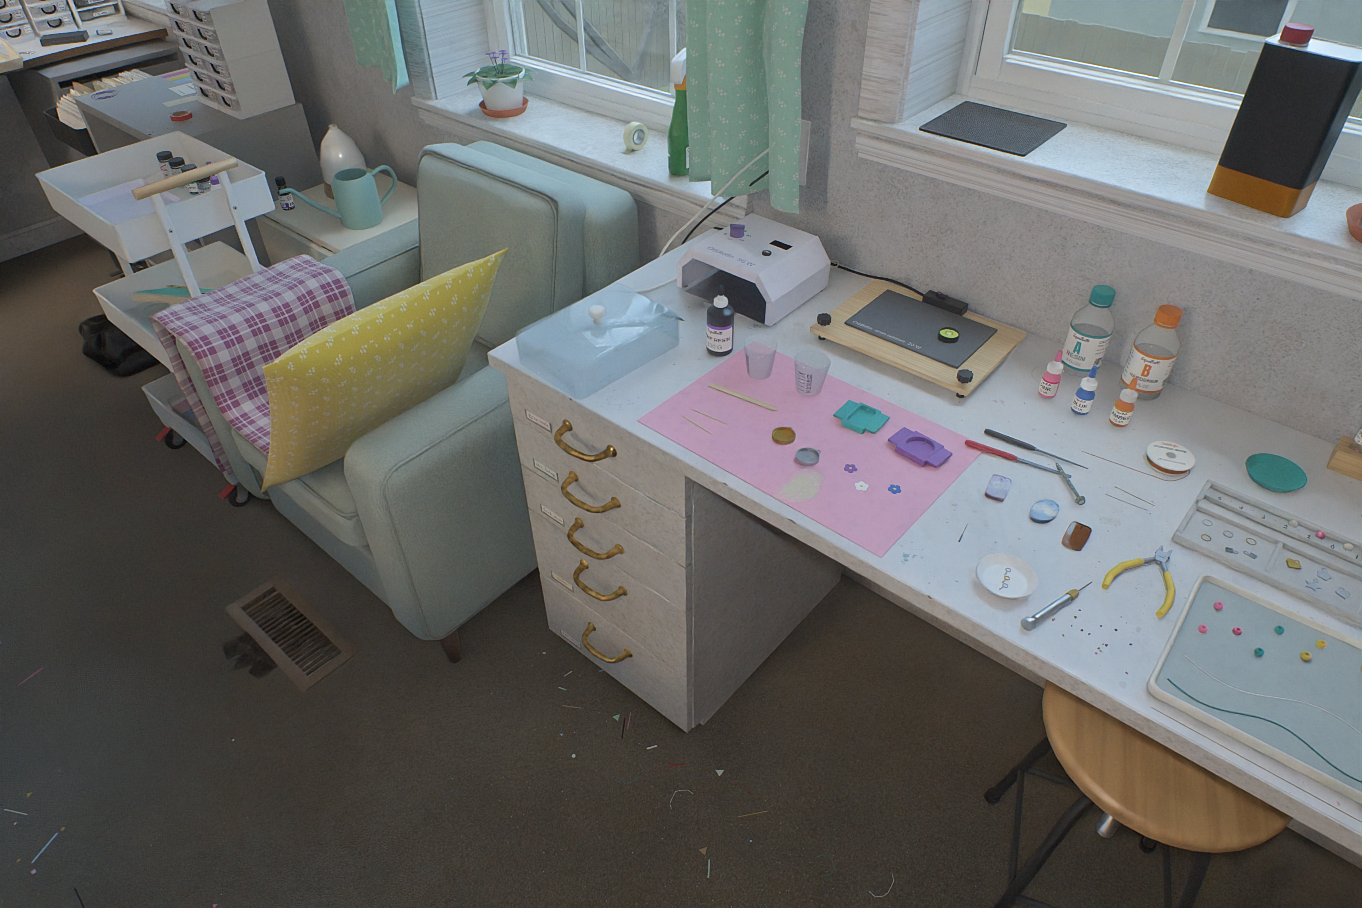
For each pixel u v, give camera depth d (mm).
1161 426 1204
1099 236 1244
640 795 1594
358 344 1334
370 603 1952
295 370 1269
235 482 2140
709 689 1620
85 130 2561
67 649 1864
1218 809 1034
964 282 1427
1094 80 1306
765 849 1514
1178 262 1190
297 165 2448
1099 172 1203
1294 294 1115
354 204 2114
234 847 1528
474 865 1500
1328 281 1067
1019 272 1354
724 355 1349
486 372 1590
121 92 2493
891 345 1327
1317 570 991
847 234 1532
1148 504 1086
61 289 3075
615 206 1732
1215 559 1013
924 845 1515
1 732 1709
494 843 1529
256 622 1915
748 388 1284
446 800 1592
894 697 1745
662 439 1199
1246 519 1058
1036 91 1372
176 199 1930
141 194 1676
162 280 2189
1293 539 1031
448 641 1768
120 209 1922
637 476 1293
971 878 1470
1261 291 1139
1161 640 927
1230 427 1200
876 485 1119
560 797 1594
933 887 1460
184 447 2384
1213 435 1188
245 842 1535
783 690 1762
